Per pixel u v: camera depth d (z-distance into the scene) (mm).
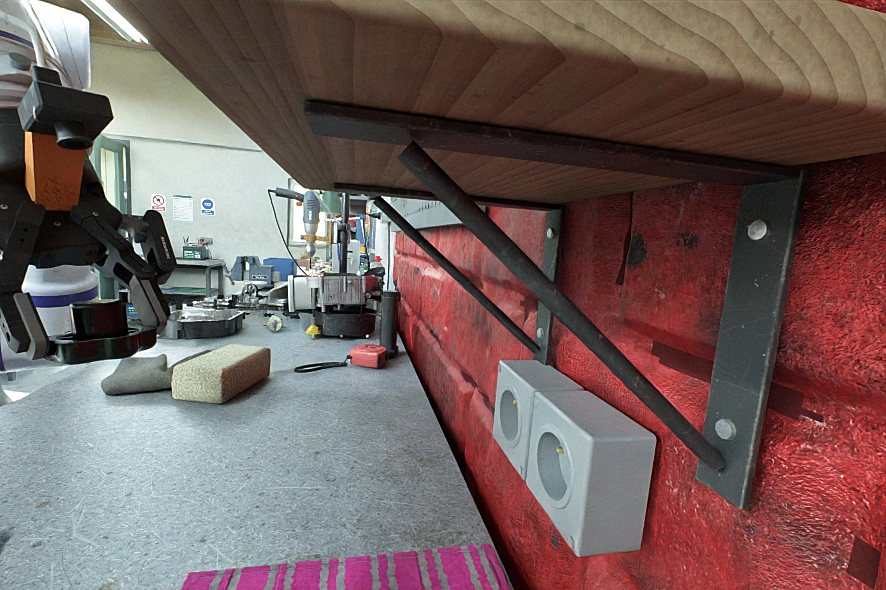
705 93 90
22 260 254
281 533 396
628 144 136
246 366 734
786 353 160
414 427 639
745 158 143
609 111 106
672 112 103
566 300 146
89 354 252
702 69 82
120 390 676
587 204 307
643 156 135
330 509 436
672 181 196
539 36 75
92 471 472
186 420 611
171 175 4768
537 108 107
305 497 453
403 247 1458
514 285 440
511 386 317
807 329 155
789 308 161
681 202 219
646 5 78
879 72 92
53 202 278
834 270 147
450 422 681
